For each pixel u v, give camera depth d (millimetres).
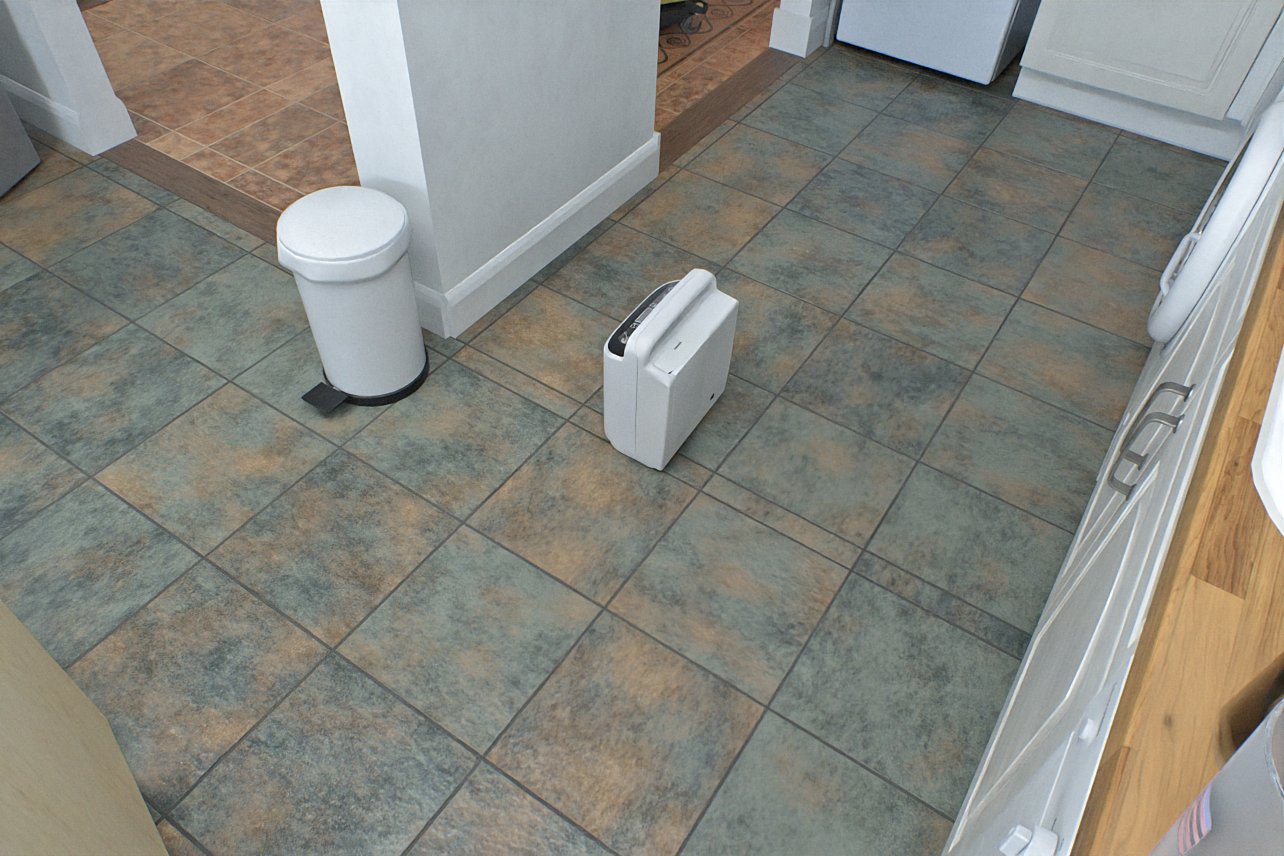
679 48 3148
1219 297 1310
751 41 3206
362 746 1437
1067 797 643
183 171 2515
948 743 1477
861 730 1486
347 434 1881
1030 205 2562
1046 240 2449
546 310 2174
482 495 1786
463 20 1699
